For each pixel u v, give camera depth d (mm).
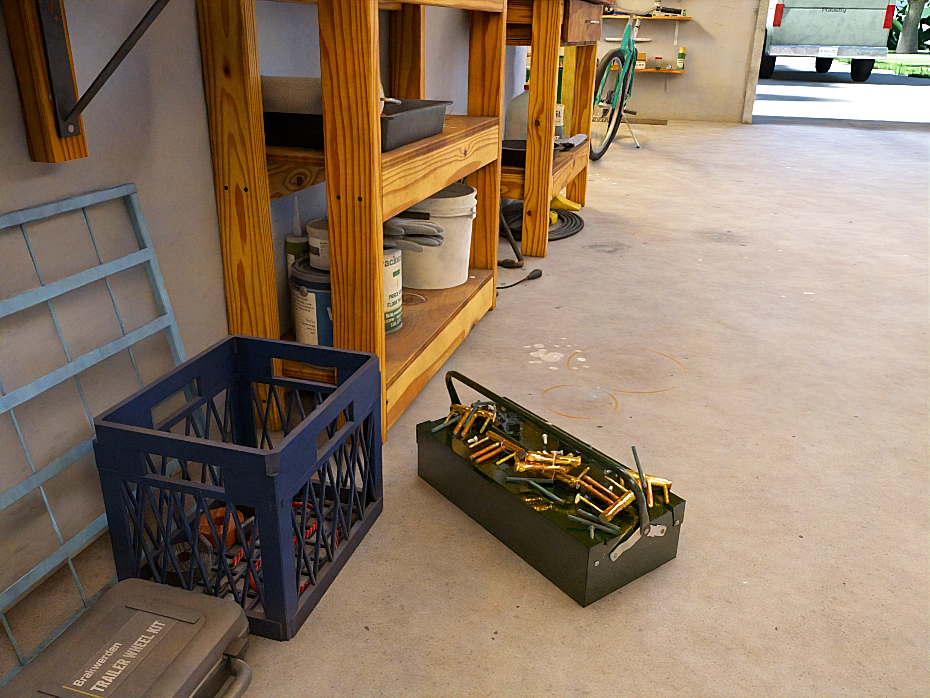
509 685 958
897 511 1328
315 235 1465
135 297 1227
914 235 3206
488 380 1792
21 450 1048
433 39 2374
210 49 1295
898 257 2877
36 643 1007
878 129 6944
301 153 1375
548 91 2570
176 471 1390
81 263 1109
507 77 3296
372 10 1207
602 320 2182
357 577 1140
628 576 1131
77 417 1139
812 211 3610
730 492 1373
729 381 1814
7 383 1012
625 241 3019
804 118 7757
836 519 1302
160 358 1306
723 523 1285
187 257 1342
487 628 1048
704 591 1127
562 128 4673
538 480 1192
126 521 1028
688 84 7278
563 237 3028
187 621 944
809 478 1422
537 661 995
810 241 3077
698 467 1450
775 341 2058
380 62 2017
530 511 1139
